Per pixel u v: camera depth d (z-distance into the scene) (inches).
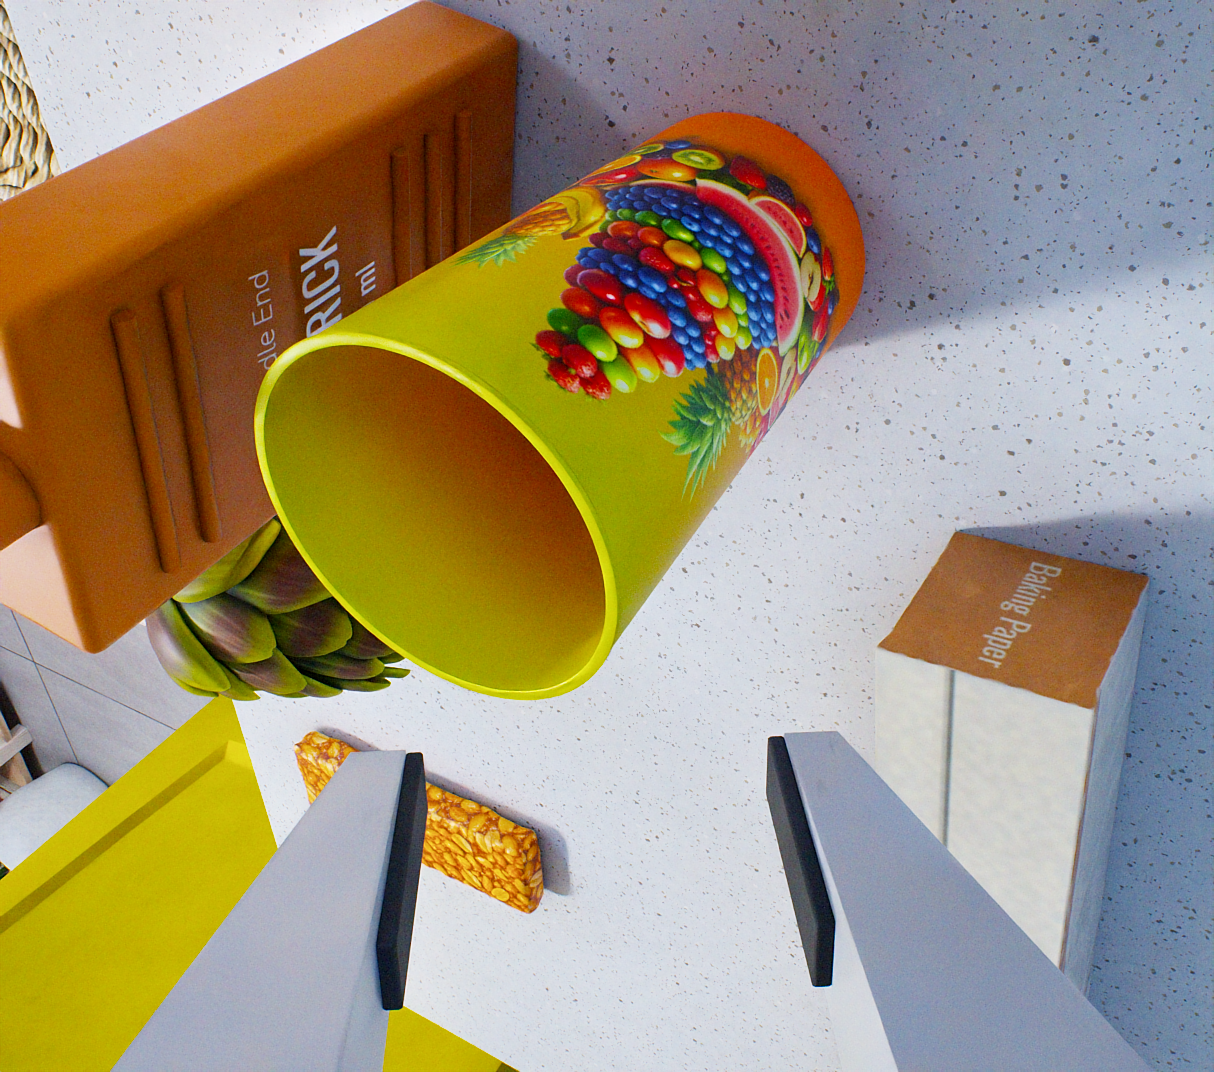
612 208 10.47
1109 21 10.18
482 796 21.62
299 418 10.36
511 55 12.84
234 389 11.33
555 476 12.25
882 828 5.66
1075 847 12.49
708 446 9.97
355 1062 4.74
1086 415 12.12
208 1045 4.56
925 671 12.16
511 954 24.29
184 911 64.69
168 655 15.63
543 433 8.59
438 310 9.09
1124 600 12.52
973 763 12.53
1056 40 10.44
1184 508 12.16
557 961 23.52
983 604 12.66
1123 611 12.40
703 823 18.86
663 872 20.12
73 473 10.15
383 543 11.18
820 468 14.05
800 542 14.80
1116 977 16.24
